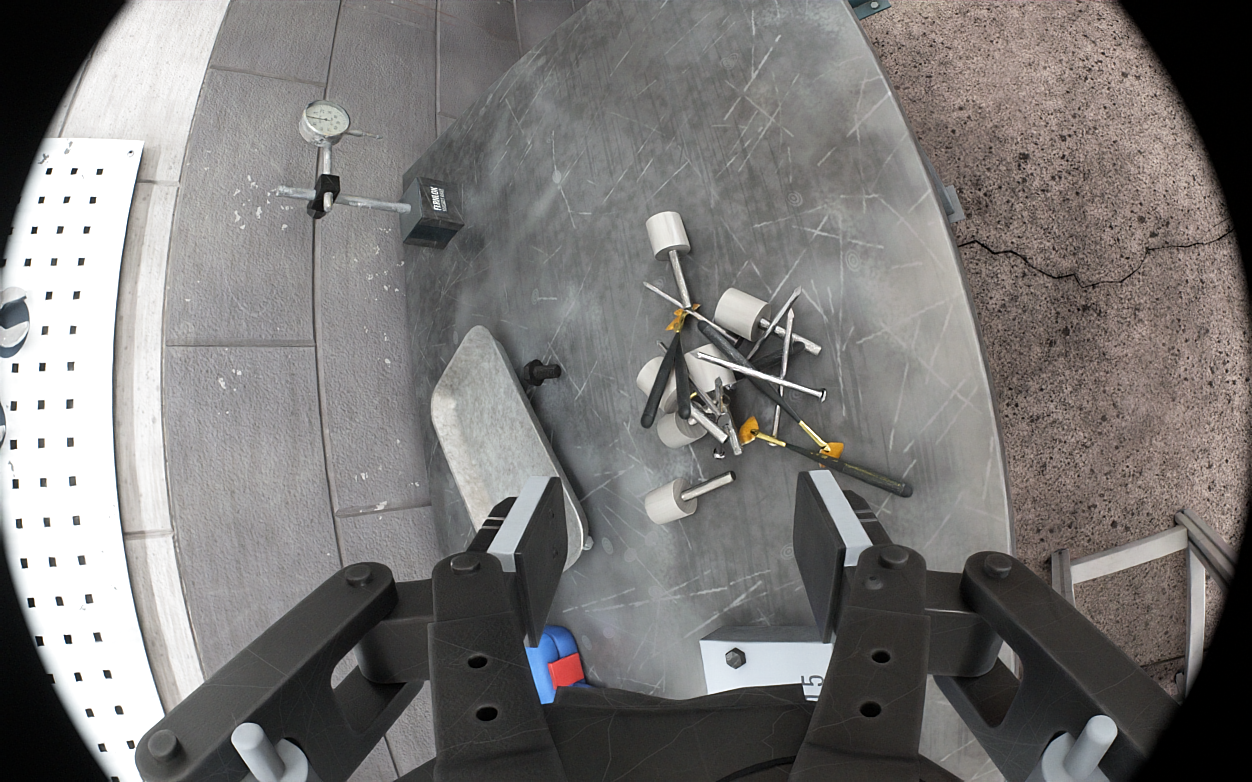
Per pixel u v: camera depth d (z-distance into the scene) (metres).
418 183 0.566
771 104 0.347
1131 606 0.731
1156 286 0.704
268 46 0.578
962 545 0.275
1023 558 0.922
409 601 0.088
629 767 0.051
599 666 0.473
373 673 0.085
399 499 0.649
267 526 0.517
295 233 0.601
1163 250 0.682
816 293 0.336
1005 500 0.259
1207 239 0.597
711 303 0.389
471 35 0.889
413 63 0.780
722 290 0.382
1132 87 0.658
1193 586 0.554
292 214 0.600
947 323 0.281
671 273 0.411
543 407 0.509
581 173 0.471
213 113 0.516
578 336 0.477
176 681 0.385
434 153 0.650
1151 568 0.708
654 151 0.417
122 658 0.334
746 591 0.374
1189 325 0.654
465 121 0.602
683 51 0.393
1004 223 0.933
